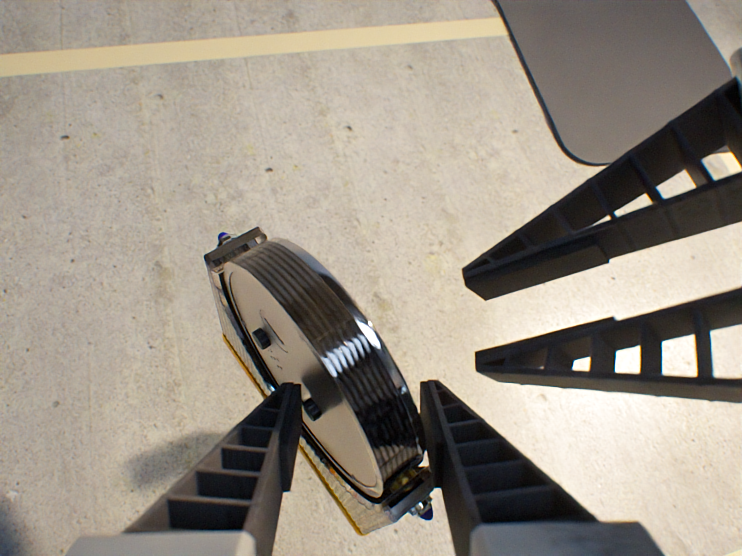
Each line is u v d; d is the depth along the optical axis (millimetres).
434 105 460
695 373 385
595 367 115
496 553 85
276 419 139
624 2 549
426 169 430
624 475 347
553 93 480
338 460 172
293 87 447
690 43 536
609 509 337
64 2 452
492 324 380
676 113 490
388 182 420
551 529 90
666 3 558
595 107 479
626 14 541
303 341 127
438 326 374
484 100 471
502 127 460
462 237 407
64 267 355
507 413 354
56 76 419
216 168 404
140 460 312
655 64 515
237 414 331
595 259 131
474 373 363
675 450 359
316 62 463
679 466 355
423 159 434
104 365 332
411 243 399
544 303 393
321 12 489
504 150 449
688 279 419
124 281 357
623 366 380
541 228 135
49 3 450
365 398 125
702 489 350
